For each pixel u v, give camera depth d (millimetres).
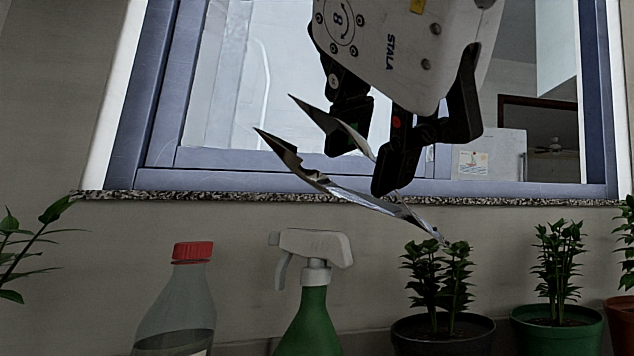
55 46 477
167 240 472
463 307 466
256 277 495
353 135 239
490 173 2611
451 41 177
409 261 563
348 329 518
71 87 473
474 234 605
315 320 431
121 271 452
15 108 452
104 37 495
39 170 448
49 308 427
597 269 666
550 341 465
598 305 652
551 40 1214
